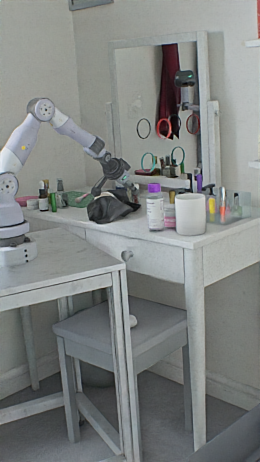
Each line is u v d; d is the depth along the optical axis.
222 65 1.874
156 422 2.095
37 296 1.447
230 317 2.105
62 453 1.952
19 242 1.601
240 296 2.050
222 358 2.179
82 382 2.410
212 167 1.915
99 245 1.850
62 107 2.345
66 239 1.794
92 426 2.097
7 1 2.095
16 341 2.350
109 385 2.358
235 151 1.920
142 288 2.399
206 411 2.140
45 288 1.452
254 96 1.819
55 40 2.271
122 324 1.580
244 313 2.055
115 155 2.238
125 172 1.830
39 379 2.444
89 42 2.276
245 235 1.741
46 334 2.456
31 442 2.023
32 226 2.087
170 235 1.639
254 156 1.873
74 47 2.342
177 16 1.950
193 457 1.635
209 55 1.900
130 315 1.822
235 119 1.890
